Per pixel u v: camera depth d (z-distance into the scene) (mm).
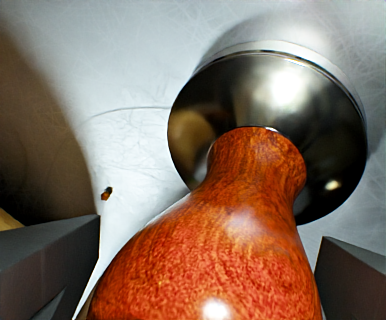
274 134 125
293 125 127
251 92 129
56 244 73
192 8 138
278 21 133
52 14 150
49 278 72
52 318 76
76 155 178
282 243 86
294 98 127
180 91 139
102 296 80
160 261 77
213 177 111
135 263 79
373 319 73
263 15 133
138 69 152
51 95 166
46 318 75
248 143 122
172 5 139
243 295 73
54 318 77
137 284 76
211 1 135
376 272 73
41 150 181
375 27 127
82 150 176
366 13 126
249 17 135
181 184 172
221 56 135
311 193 138
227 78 131
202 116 136
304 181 130
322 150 130
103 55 153
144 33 145
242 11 134
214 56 139
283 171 119
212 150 131
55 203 194
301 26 132
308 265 90
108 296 79
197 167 145
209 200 93
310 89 127
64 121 171
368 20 127
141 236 86
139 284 76
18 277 61
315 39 133
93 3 145
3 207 203
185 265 75
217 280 74
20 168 189
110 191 183
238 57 129
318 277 97
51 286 74
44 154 182
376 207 156
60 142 176
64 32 152
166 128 161
